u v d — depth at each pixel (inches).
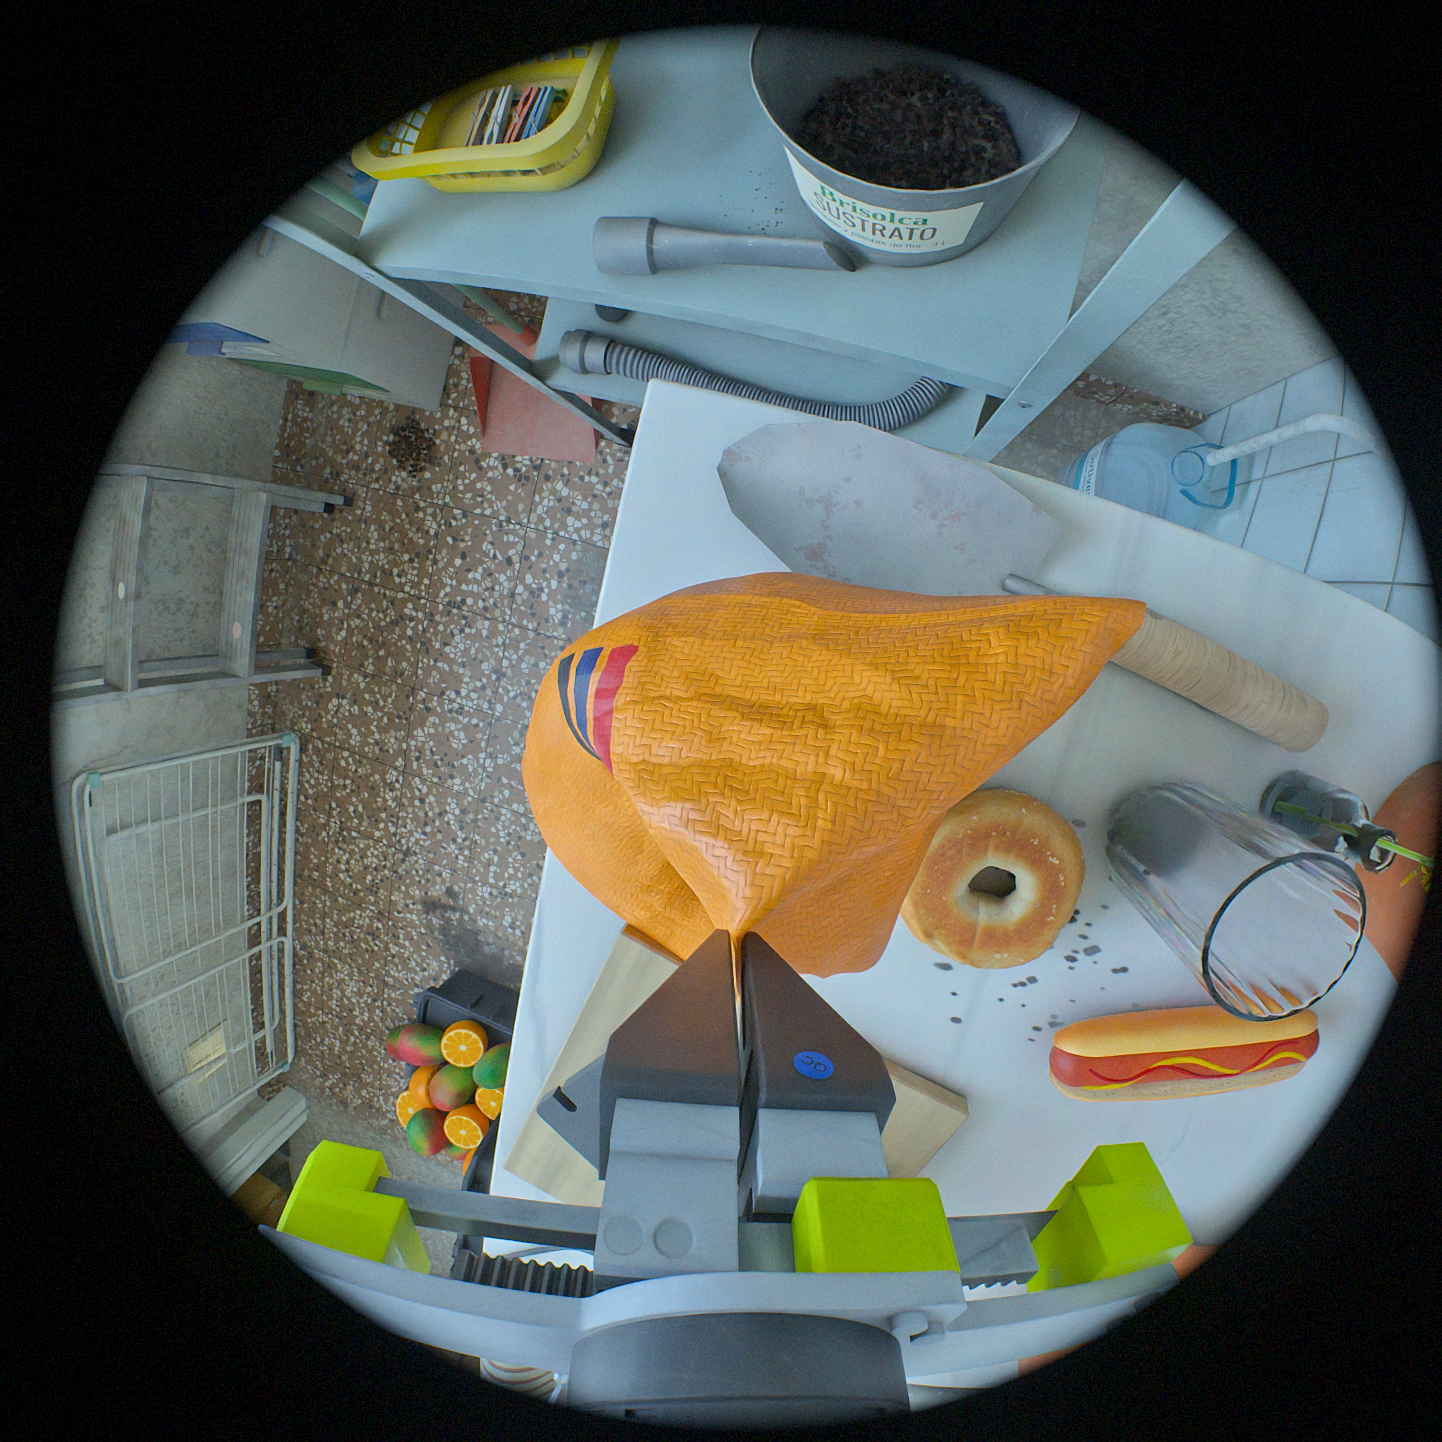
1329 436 23.17
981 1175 13.12
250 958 57.82
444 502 47.72
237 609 42.07
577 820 11.28
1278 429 20.83
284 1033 63.24
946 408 28.34
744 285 16.57
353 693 52.51
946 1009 12.39
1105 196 20.32
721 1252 3.42
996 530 10.18
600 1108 4.22
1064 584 10.45
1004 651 6.34
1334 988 11.01
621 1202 3.62
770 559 11.14
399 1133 63.35
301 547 50.55
